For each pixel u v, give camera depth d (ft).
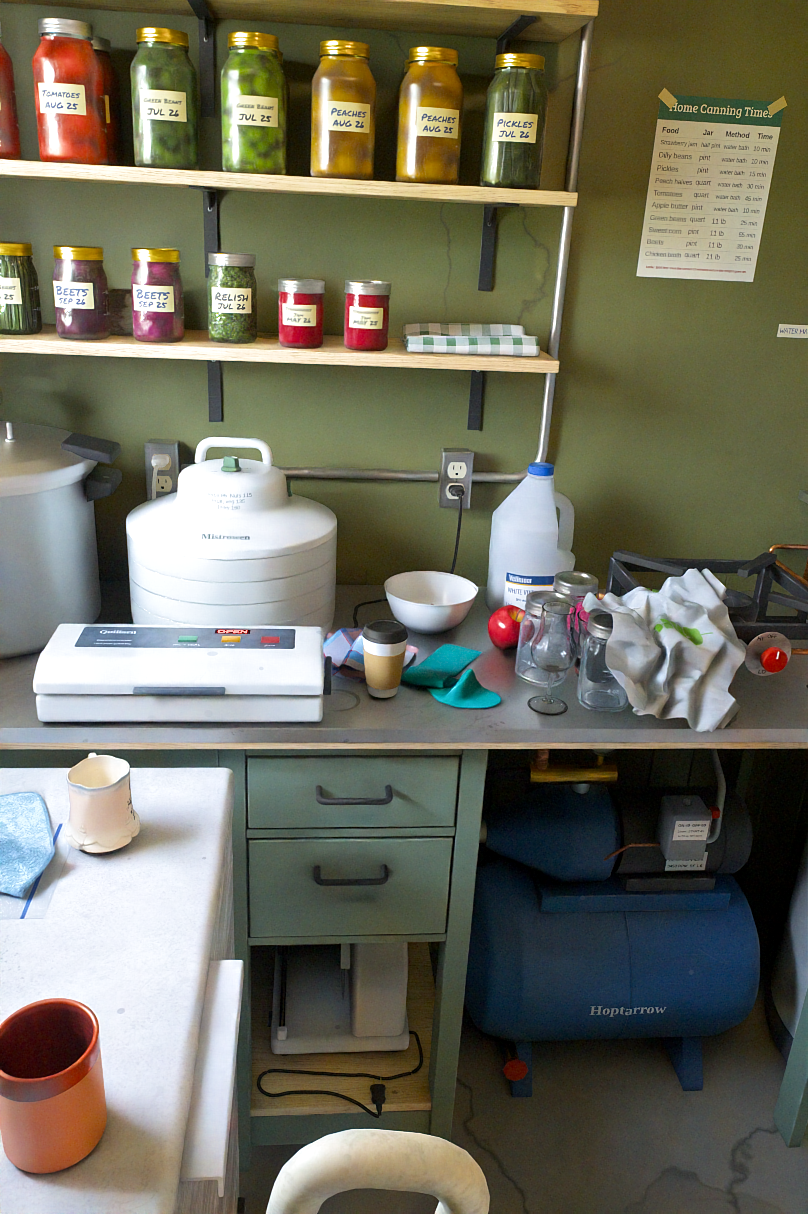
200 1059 2.836
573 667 4.972
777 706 4.673
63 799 3.929
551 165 5.123
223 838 3.770
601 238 5.287
